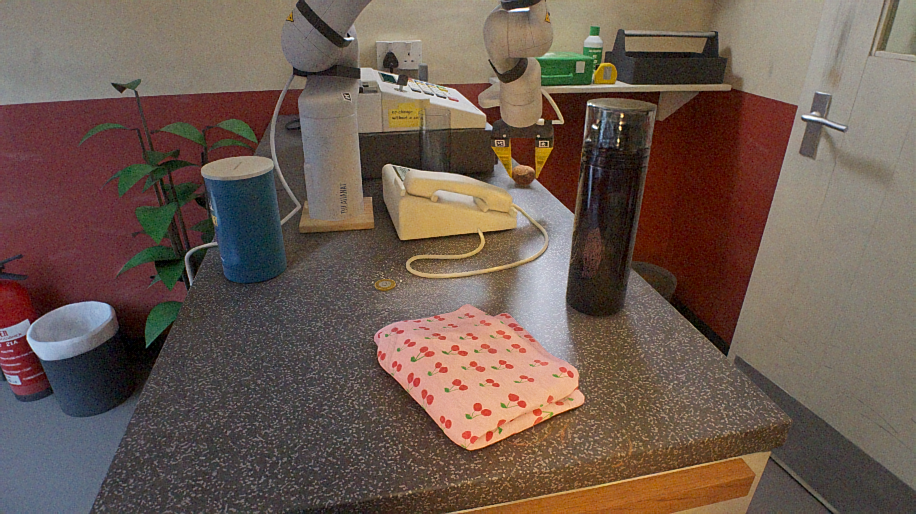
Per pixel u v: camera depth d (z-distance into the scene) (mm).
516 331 590
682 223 2177
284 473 435
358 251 813
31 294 1814
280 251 737
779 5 1570
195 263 1576
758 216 1752
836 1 1204
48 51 1504
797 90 1542
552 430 482
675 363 570
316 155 840
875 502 1285
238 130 1422
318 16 726
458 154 1125
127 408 1783
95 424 1710
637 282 731
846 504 1364
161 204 1429
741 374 552
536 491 453
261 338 607
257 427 482
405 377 513
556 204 998
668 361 573
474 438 443
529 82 846
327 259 788
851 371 1311
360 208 912
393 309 665
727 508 533
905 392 1186
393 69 1741
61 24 1481
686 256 2170
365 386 535
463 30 1731
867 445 1292
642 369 561
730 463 490
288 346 594
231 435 472
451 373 491
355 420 492
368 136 1072
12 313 1669
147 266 1861
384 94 1052
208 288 709
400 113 1075
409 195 823
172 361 566
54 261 1781
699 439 471
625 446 464
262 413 498
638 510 461
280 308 665
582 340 608
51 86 1546
